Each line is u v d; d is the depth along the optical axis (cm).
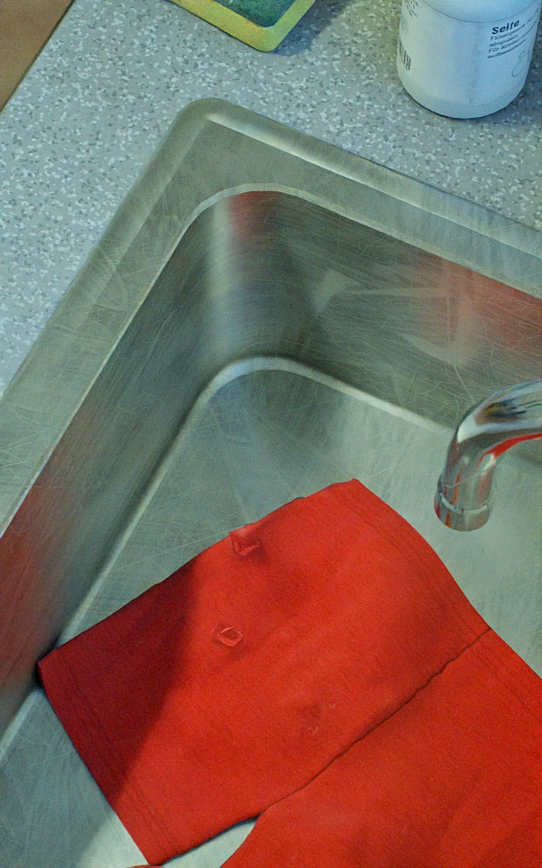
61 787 132.0
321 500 137.7
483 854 130.3
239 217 132.3
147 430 136.6
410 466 141.7
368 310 136.3
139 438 135.7
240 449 141.9
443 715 133.7
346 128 132.3
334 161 130.8
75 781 132.2
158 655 135.0
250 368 144.4
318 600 135.0
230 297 138.5
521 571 138.7
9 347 125.4
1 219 129.1
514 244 128.7
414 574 135.1
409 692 133.1
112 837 130.7
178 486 140.7
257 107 132.9
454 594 136.2
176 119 132.0
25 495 121.6
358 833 128.7
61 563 131.2
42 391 124.0
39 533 125.8
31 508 123.1
